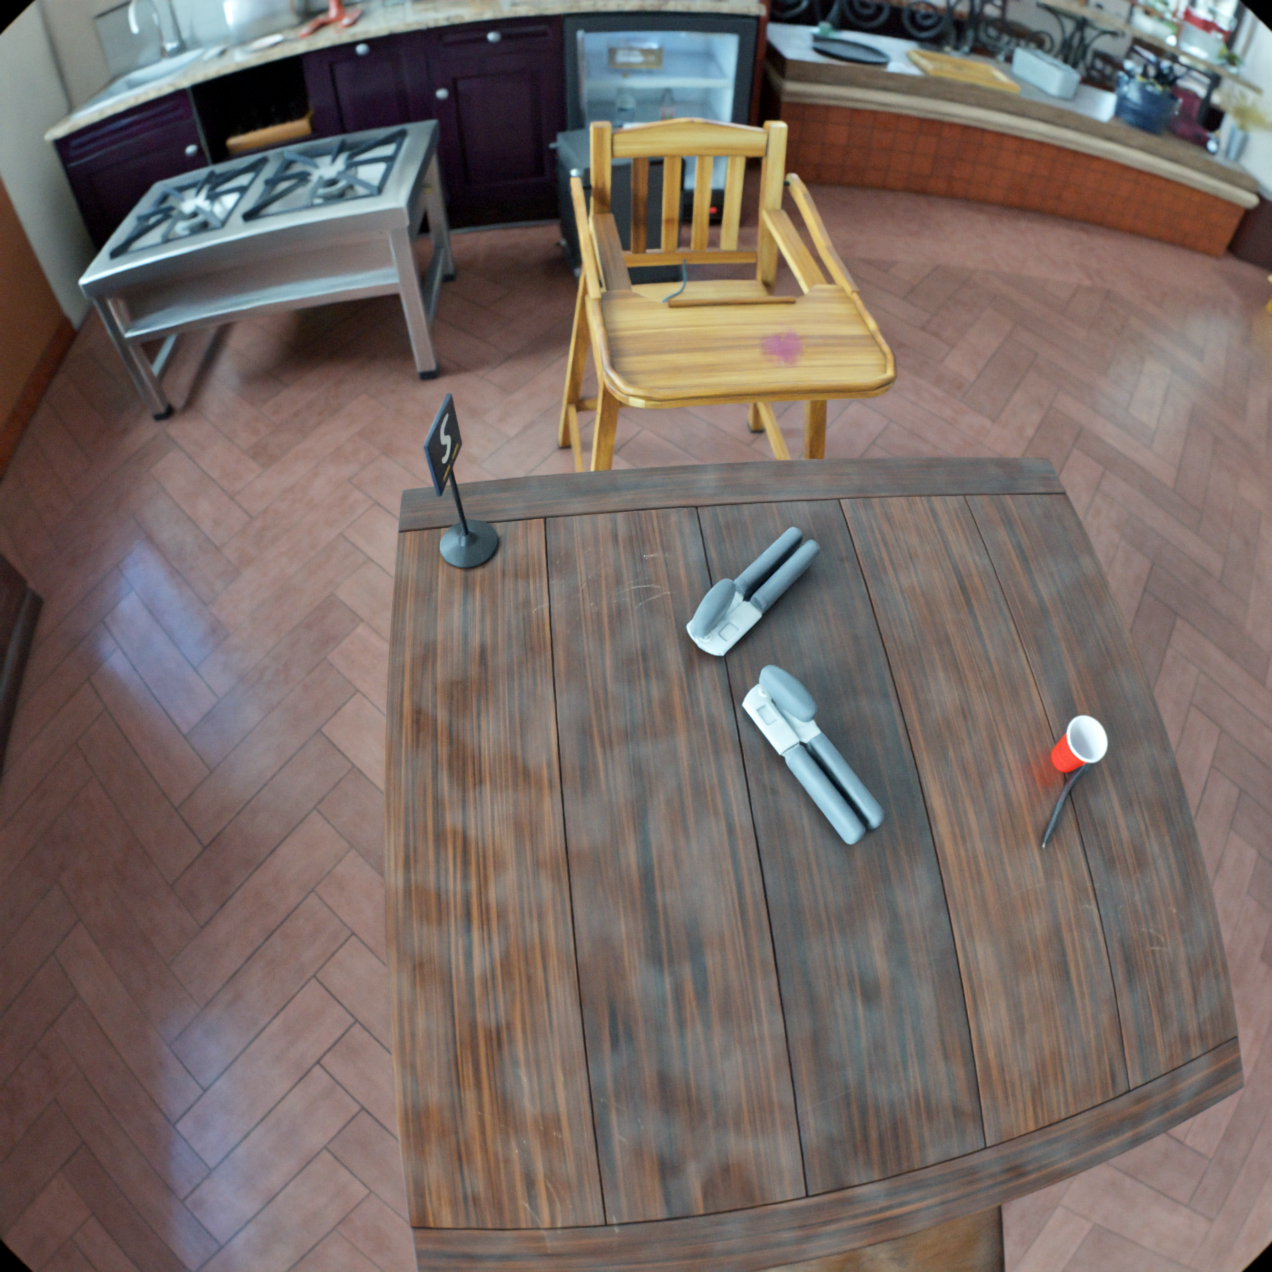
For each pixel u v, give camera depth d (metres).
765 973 0.651
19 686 1.577
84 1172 1.000
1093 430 2.100
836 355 1.043
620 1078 0.601
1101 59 4.129
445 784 0.738
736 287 1.458
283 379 2.131
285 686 1.611
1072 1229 1.009
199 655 1.644
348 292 1.802
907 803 0.734
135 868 1.376
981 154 2.636
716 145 1.181
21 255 1.897
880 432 2.030
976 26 2.511
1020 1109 0.569
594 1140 0.570
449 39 1.808
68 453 2.009
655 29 1.834
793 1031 0.623
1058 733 0.771
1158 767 0.748
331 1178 1.093
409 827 0.714
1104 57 4.072
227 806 1.464
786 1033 0.623
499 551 0.878
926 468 0.960
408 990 0.634
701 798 0.736
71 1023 1.176
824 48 2.374
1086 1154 0.535
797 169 2.745
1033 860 0.699
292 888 1.386
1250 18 3.427
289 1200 1.056
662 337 1.050
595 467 1.385
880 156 2.680
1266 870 1.380
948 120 2.468
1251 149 2.667
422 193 2.026
